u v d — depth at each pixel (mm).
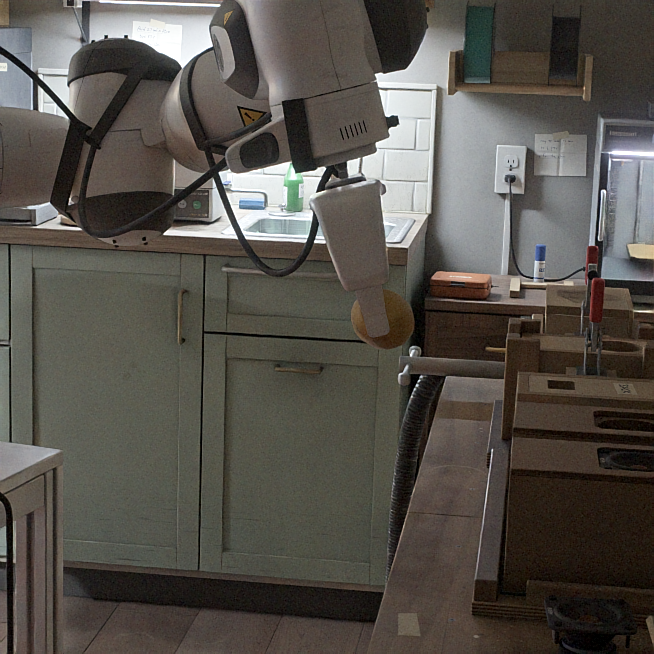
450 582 1432
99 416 3599
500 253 3965
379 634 1308
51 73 4019
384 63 1354
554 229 3936
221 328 3516
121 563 3654
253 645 3510
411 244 3493
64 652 3439
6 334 3587
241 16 1281
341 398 3514
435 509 1638
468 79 3728
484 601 1354
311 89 1235
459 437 1916
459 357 3612
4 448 1802
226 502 3597
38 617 1808
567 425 1494
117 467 3616
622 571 1356
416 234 3620
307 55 1233
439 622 1338
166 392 3567
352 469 3542
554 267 3954
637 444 1470
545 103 3881
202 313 3516
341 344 3486
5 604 3697
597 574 1359
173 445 3588
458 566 1473
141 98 1652
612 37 3831
